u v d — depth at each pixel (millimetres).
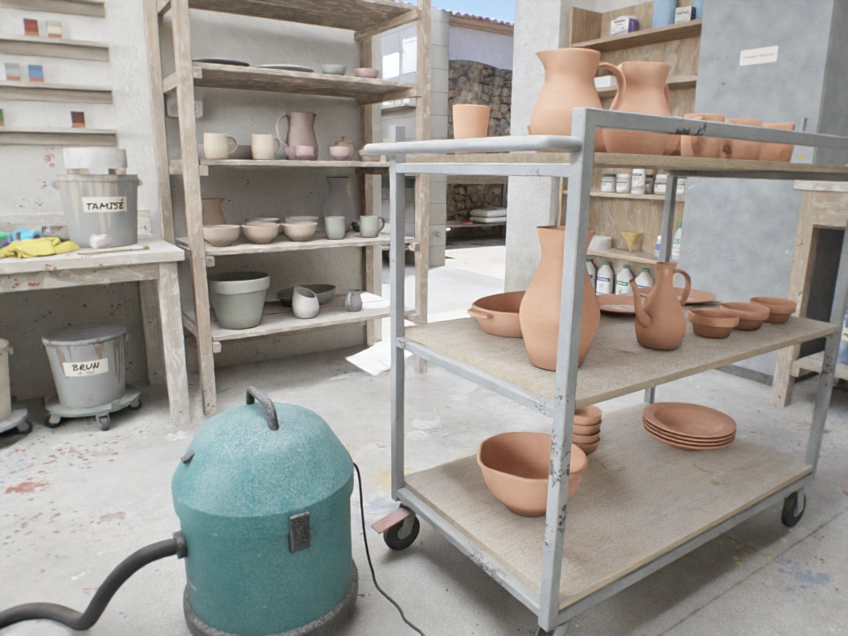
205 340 2221
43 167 2290
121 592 1323
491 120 8358
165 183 2493
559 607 1054
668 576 1405
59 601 1287
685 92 3232
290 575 1081
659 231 3483
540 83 3728
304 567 1093
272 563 1062
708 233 2799
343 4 2355
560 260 1049
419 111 2529
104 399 2154
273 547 1055
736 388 2655
